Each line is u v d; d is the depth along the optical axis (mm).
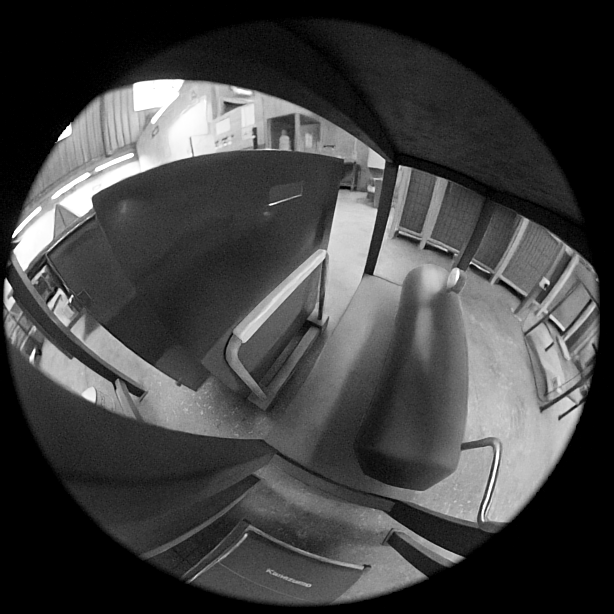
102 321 164
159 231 104
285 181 209
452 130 74
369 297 667
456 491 223
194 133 1481
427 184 1040
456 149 124
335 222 1789
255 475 373
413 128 121
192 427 466
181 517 73
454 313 302
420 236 1362
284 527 245
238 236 195
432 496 248
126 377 447
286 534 224
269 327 418
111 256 149
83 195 1424
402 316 394
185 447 81
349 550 161
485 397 458
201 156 95
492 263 1042
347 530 226
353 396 409
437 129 91
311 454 312
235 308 261
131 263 93
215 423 490
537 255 571
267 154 152
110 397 328
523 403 338
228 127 1271
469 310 850
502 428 318
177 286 149
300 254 382
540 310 699
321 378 449
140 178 64
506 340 647
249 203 180
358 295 675
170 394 542
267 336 433
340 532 223
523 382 418
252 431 484
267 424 504
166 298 141
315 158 231
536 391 331
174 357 365
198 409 518
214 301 211
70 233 70
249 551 122
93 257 120
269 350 494
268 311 318
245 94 1199
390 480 149
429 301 346
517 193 115
